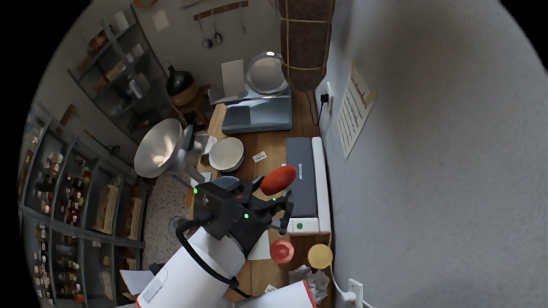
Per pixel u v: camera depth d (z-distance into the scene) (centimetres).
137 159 33.0
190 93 111.6
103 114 75.9
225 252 16.5
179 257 13.6
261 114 67.4
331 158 56.5
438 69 8.1
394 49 13.2
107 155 96.2
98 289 56.3
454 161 9.3
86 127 55.0
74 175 47.9
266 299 18.1
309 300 16.8
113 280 69.9
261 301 17.9
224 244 16.9
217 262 15.3
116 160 112.5
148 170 34.8
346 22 23.5
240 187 30.3
